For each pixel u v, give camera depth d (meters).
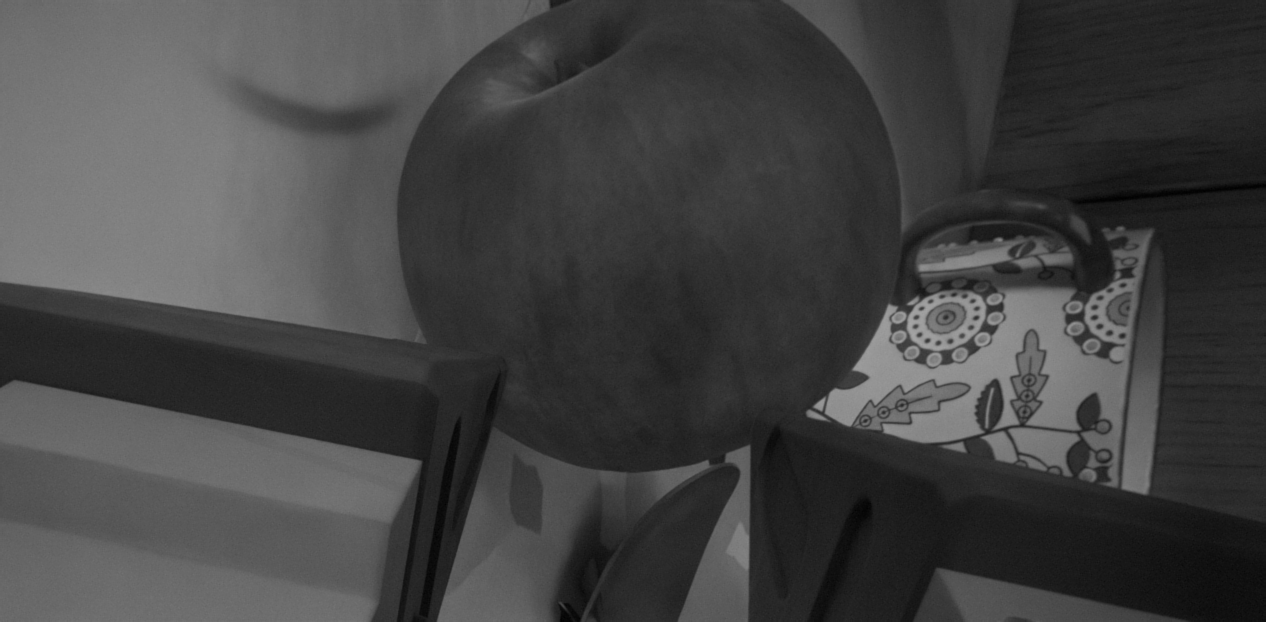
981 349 0.256
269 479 0.051
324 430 0.056
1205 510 0.063
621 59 0.126
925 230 0.253
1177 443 0.371
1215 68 0.417
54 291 0.060
